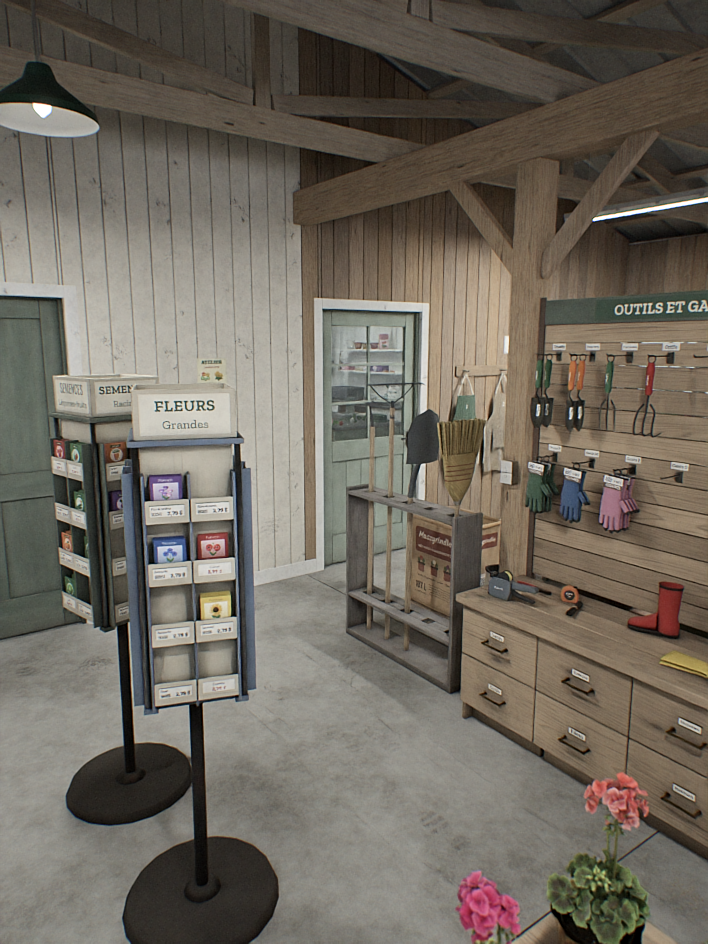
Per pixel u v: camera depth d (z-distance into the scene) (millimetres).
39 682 3657
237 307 4672
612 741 2600
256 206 4643
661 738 2433
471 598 3116
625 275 7199
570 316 3057
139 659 1925
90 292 4103
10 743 3108
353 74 4931
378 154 3948
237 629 1936
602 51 4471
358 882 2309
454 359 5942
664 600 2690
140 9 4040
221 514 1864
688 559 2745
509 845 2479
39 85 2381
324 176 4916
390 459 3857
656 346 2757
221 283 4578
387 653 3932
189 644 1957
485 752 3031
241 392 4786
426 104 4097
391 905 2218
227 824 2582
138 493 1824
